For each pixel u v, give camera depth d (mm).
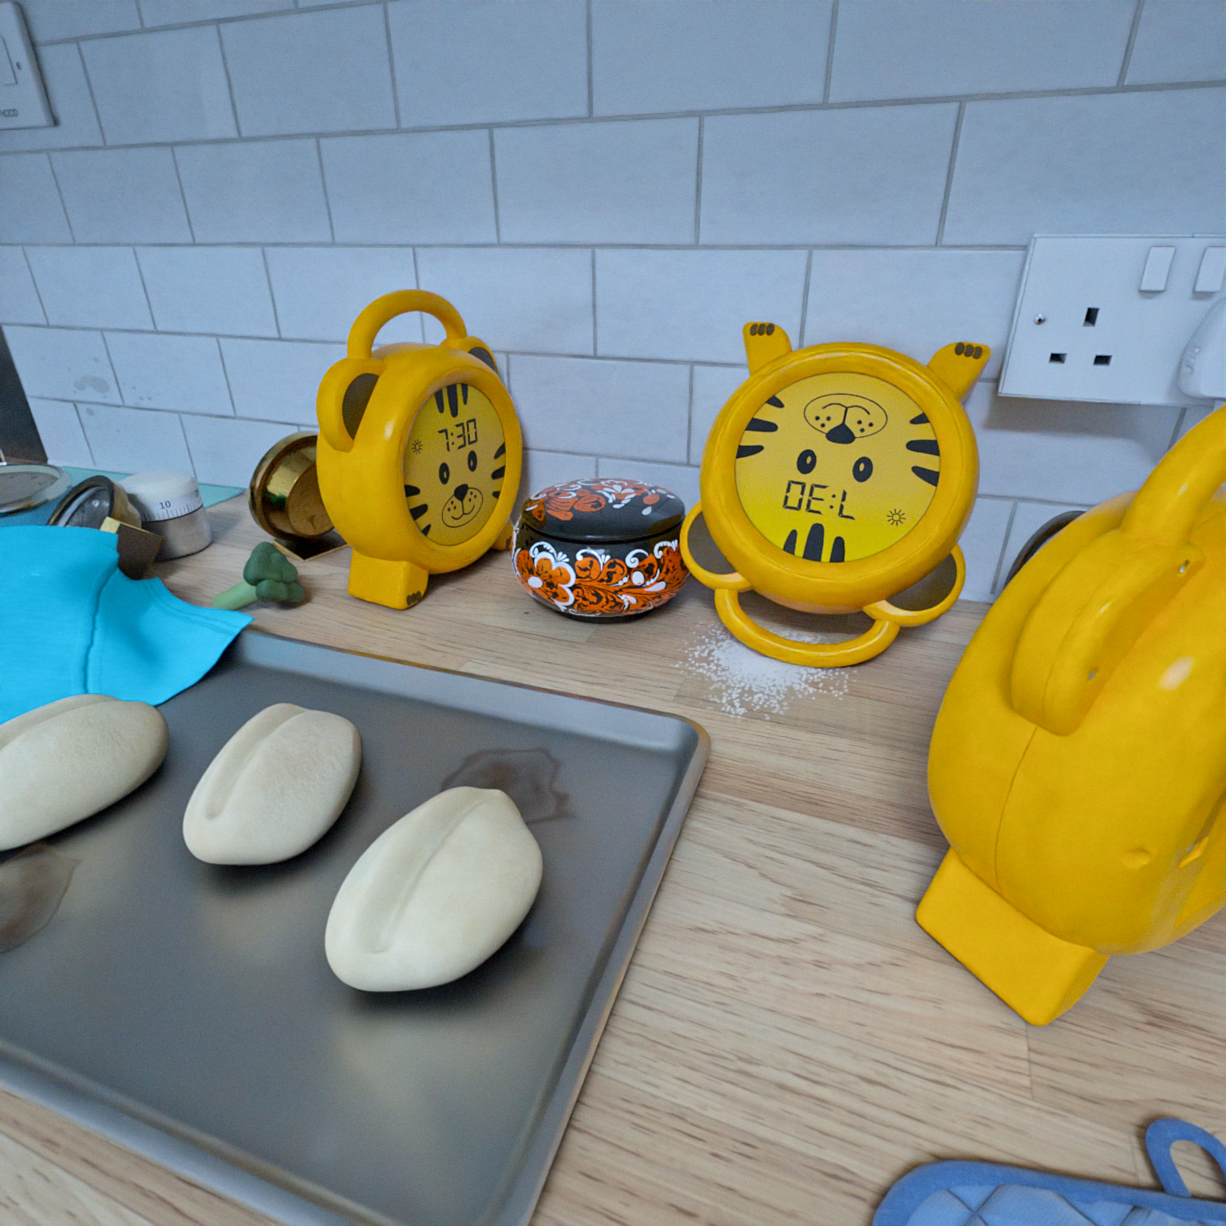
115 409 787
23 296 766
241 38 564
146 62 601
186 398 743
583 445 604
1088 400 435
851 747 393
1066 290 416
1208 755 199
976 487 425
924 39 418
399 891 268
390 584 529
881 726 409
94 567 447
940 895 284
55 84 642
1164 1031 256
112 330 741
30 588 411
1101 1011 263
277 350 676
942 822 268
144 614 476
